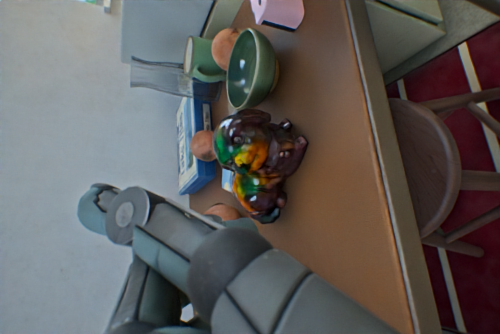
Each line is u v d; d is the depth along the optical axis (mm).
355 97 276
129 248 858
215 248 67
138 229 83
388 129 265
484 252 737
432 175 442
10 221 753
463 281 781
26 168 799
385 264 241
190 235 78
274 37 427
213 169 670
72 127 877
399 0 726
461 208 789
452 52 821
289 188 379
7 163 783
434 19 800
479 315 744
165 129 1005
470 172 457
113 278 820
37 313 728
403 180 255
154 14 682
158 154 971
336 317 51
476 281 752
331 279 301
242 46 438
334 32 306
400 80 975
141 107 988
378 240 248
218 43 460
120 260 839
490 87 734
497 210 565
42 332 723
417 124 466
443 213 431
